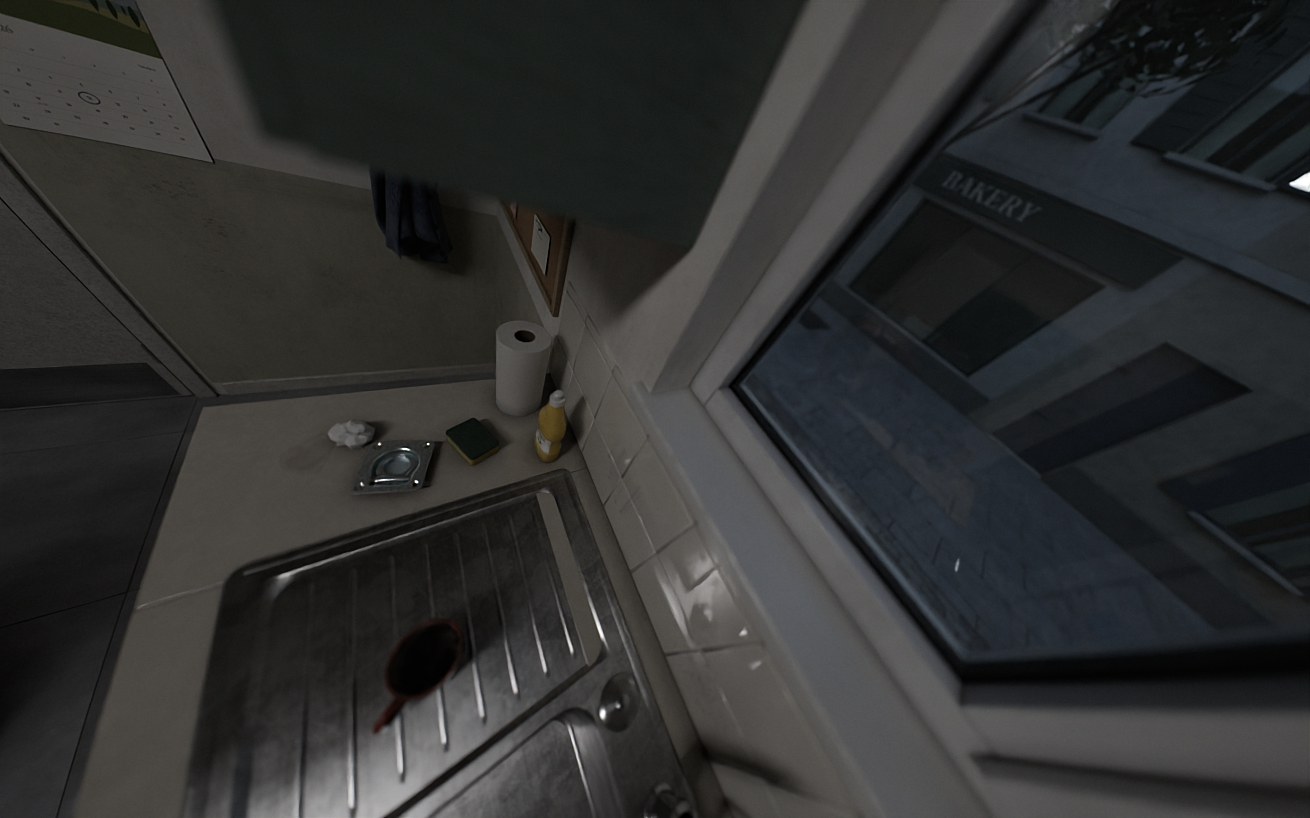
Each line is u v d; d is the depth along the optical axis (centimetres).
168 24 61.1
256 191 85.3
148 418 104.0
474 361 171.8
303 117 14.4
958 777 26.7
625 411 52.4
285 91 13.7
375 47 14.0
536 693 43.3
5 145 60.3
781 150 25.0
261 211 88.7
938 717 27.9
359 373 141.7
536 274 82.1
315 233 98.7
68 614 72.1
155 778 27.3
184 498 41.0
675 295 38.4
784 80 24.0
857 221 30.3
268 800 29.4
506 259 117.7
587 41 17.6
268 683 34.3
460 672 41.6
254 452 47.8
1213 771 16.5
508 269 117.0
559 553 56.9
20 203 65.6
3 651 64.7
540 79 17.8
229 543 40.1
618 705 44.0
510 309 123.6
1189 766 17.2
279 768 30.9
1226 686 17.0
